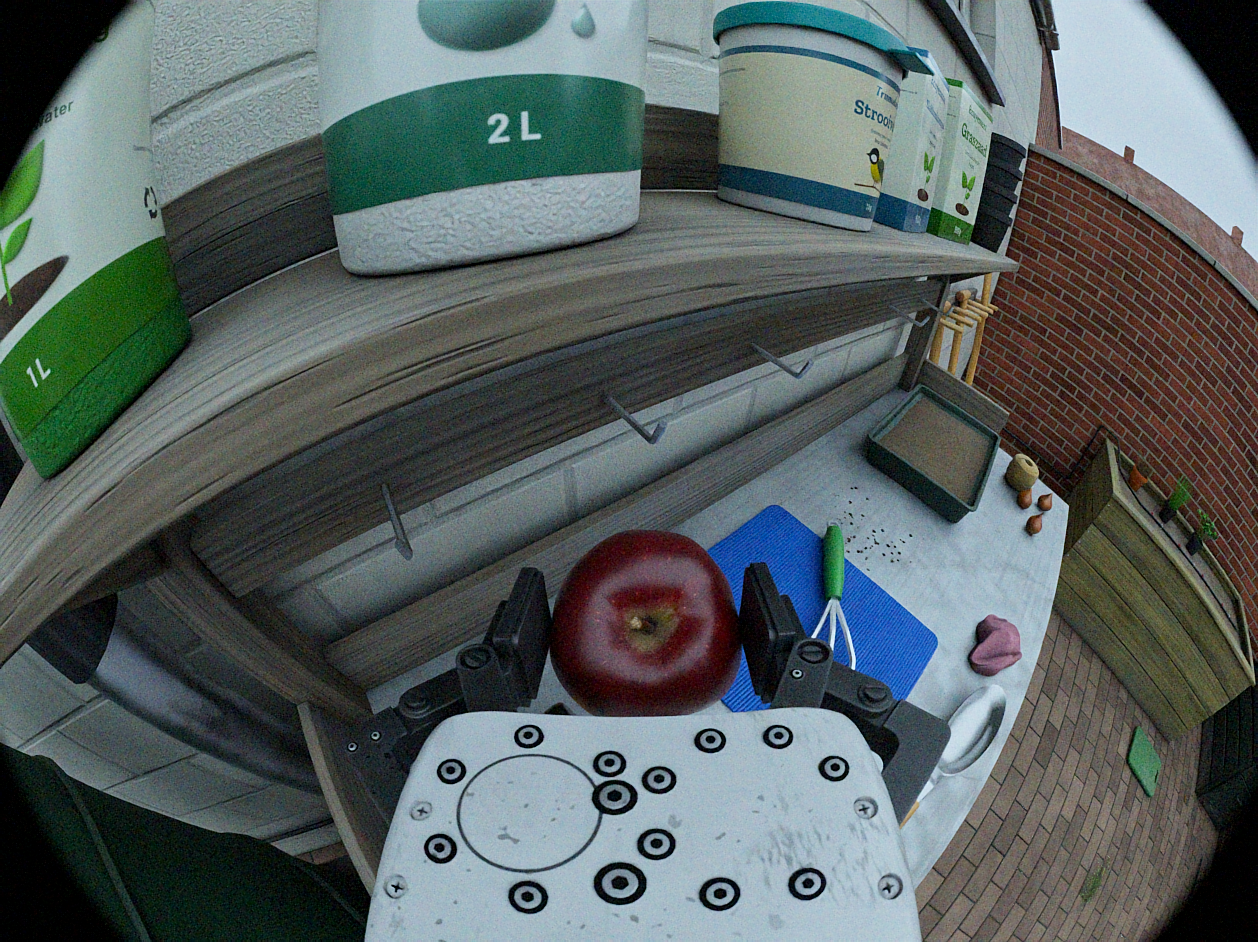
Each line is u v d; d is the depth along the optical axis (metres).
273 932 0.105
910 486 0.615
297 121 0.121
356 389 0.067
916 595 0.480
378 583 0.368
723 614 0.141
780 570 0.510
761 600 0.125
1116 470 1.029
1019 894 0.433
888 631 0.440
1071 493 1.510
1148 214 0.536
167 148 0.066
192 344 0.074
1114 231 0.782
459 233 0.079
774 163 0.156
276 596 0.289
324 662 0.302
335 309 0.073
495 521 0.428
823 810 0.054
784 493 0.616
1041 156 0.927
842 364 0.735
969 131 0.232
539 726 0.079
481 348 0.080
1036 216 1.151
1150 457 0.997
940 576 0.500
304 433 0.064
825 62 0.108
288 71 0.093
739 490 0.617
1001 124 0.639
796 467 0.659
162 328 0.058
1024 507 0.593
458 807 0.056
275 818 0.449
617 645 0.133
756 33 0.111
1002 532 0.558
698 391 0.511
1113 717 0.784
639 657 0.133
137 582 0.105
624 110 0.079
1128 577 0.884
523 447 0.298
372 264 0.083
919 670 0.397
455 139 0.063
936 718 0.080
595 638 0.133
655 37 0.203
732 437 0.627
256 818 0.408
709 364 0.372
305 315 0.073
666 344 0.325
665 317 0.107
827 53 0.104
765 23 0.103
